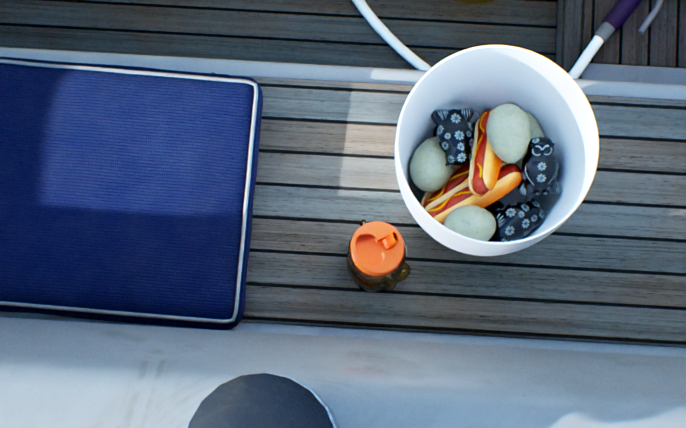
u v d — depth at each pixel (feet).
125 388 6.137
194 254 7.120
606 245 7.299
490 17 9.006
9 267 7.113
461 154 6.930
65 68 7.302
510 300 7.261
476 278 7.279
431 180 6.983
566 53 8.701
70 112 7.229
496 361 6.546
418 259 7.295
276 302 7.268
